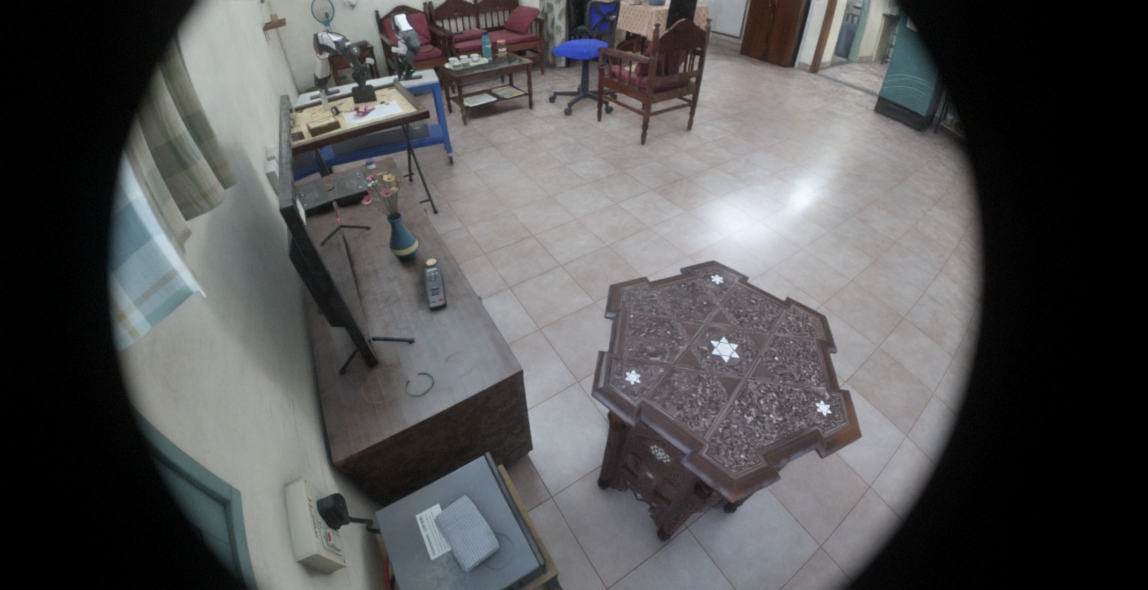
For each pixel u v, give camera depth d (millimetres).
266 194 1126
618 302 920
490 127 3378
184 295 264
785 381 745
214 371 469
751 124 3313
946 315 1621
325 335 997
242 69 1312
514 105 3774
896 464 1150
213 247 612
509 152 2992
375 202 1482
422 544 668
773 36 4742
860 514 1051
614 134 3183
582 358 1567
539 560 647
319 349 963
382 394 865
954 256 1940
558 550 1066
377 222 1379
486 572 634
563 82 4287
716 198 2420
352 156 2589
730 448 653
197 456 351
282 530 454
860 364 1473
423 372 901
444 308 1058
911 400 1324
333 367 921
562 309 1768
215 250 616
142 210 221
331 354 950
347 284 865
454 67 3261
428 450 899
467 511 696
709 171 2681
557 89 4105
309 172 934
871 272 1873
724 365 782
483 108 3744
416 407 840
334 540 509
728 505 1085
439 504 724
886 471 1139
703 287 949
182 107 330
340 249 1002
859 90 4210
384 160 1754
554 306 1783
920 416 1267
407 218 1391
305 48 3637
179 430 339
